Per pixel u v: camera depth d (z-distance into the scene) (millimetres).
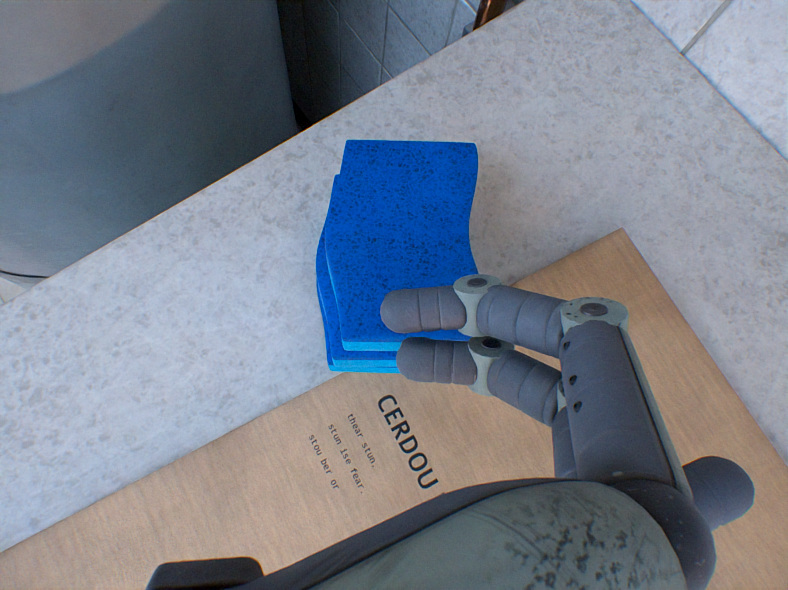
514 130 351
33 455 275
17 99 365
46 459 275
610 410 97
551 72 366
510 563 60
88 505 271
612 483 85
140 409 285
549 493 69
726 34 351
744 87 361
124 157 471
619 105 363
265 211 321
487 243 328
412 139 343
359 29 770
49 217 500
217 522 269
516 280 323
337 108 1036
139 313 299
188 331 298
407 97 351
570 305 136
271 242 316
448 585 58
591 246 328
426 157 248
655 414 98
